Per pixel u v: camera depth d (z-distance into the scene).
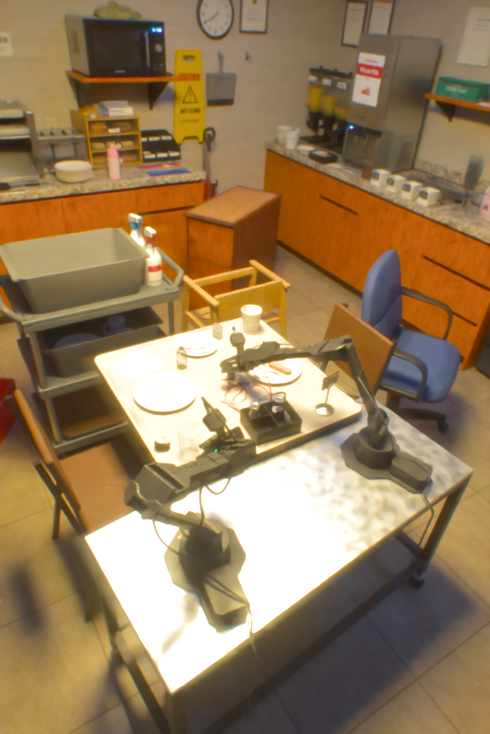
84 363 2.217
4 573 2.001
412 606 1.988
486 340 3.137
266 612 1.217
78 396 2.609
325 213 4.035
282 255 4.671
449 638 1.894
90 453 1.937
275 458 1.629
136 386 1.794
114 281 2.071
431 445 1.720
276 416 1.684
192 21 3.598
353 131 3.819
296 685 1.733
